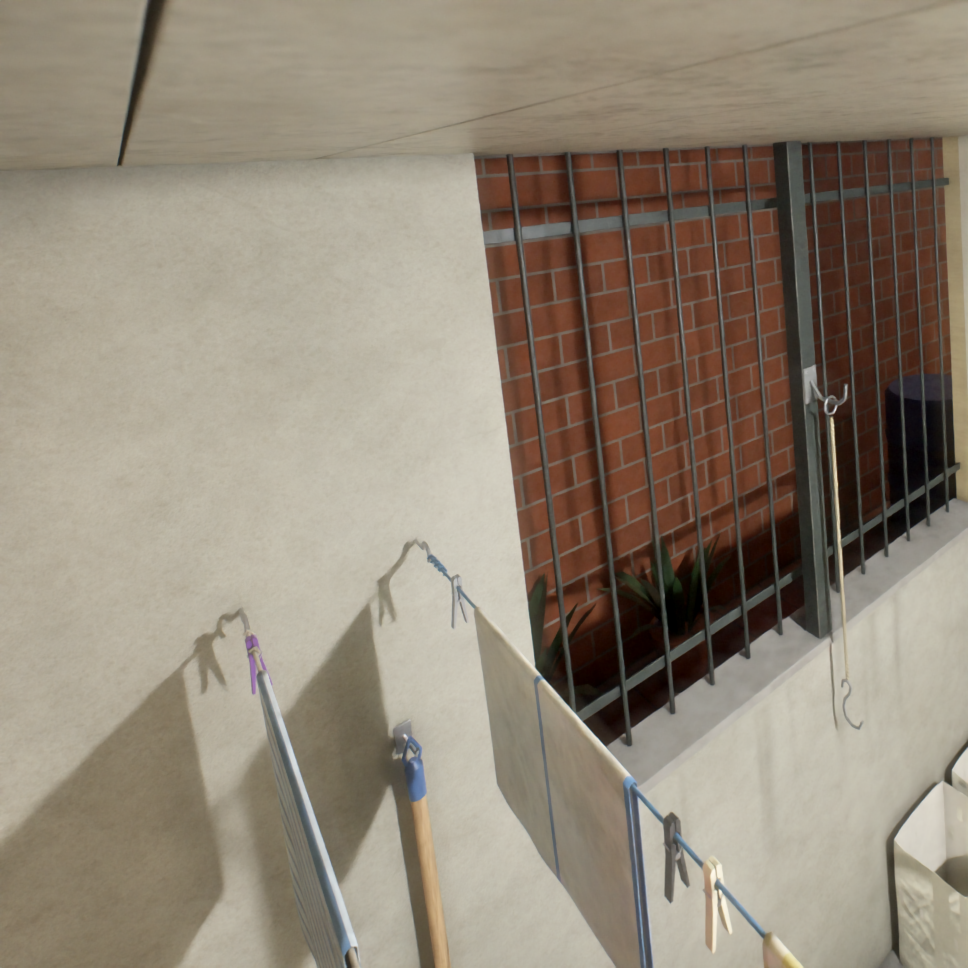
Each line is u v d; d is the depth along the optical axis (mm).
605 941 726
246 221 923
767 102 570
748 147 3729
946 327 5183
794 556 4105
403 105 420
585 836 728
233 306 916
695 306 3517
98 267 826
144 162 787
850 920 1914
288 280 957
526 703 805
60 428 808
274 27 207
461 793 1151
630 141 1089
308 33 217
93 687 836
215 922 927
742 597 1707
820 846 1811
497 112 501
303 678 988
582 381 3088
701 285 3539
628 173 3214
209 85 301
